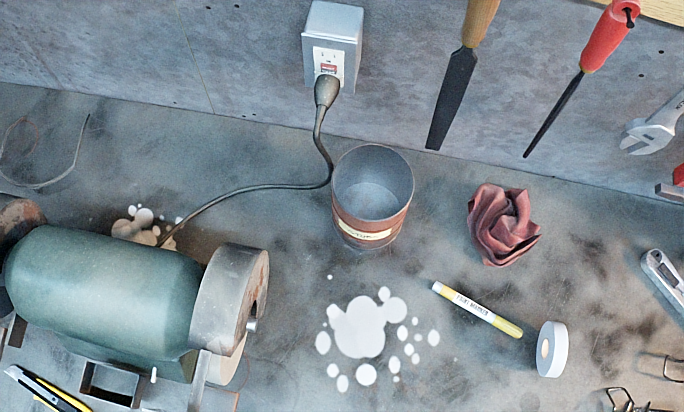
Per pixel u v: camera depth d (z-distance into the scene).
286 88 0.821
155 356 0.647
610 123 0.723
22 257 0.637
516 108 0.745
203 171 0.904
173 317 0.627
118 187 0.895
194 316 0.594
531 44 0.617
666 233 0.869
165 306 0.622
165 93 0.905
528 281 0.845
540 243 0.864
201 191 0.893
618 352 0.807
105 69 0.864
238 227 0.873
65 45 0.813
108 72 0.872
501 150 0.861
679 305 0.813
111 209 0.883
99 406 0.784
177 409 0.785
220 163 0.908
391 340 0.818
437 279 0.847
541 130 0.681
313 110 0.867
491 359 0.808
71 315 0.630
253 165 0.907
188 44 0.759
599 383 0.793
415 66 0.708
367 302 0.836
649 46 0.566
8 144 0.922
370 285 0.844
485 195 0.855
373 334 0.820
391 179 0.850
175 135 0.924
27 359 0.804
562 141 0.796
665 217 0.878
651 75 0.610
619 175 0.848
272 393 0.793
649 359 0.803
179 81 0.860
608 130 0.740
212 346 0.591
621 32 0.472
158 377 0.799
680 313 0.821
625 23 0.464
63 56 0.846
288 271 0.851
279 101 0.861
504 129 0.802
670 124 0.598
